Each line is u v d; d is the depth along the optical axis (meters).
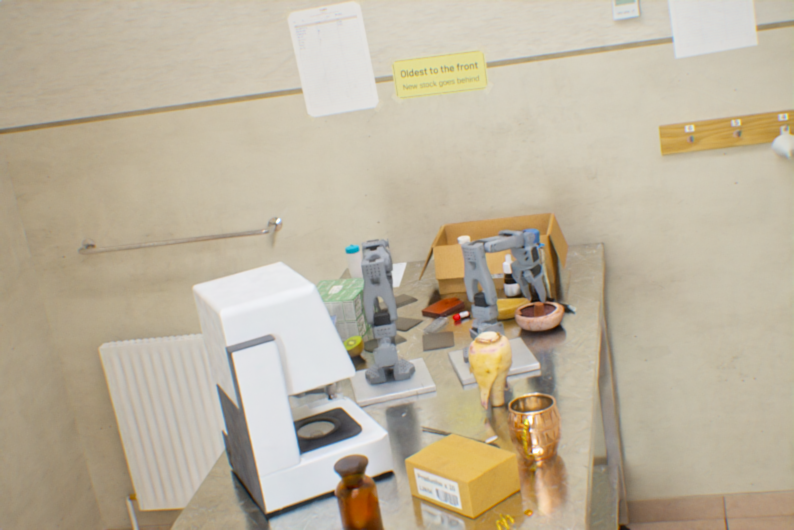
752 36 3.142
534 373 2.581
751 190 3.274
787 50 3.138
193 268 3.653
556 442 2.190
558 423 2.185
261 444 2.130
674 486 3.603
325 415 2.338
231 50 3.409
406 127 3.390
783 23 3.118
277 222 3.547
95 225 3.666
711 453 3.546
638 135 3.280
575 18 3.209
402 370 2.641
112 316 3.758
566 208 3.383
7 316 3.574
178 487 3.846
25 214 3.696
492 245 2.643
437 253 3.129
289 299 2.122
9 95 3.577
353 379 2.680
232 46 3.405
